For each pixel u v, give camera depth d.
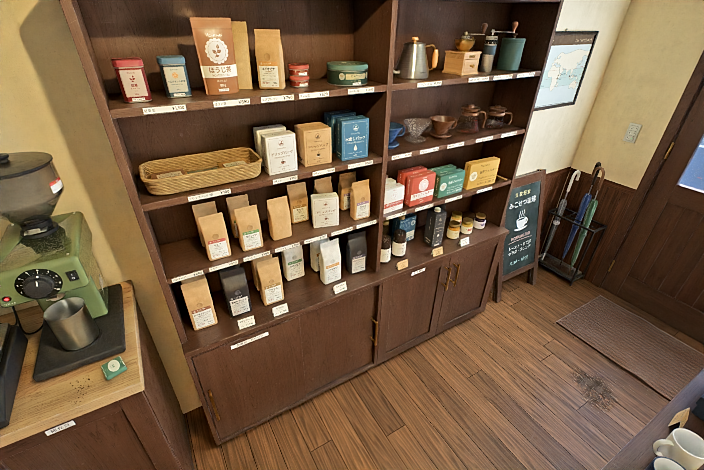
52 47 0.968
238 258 1.294
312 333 1.651
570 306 2.574
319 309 1.599
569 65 2.114
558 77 2.114
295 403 1.809
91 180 1.158
